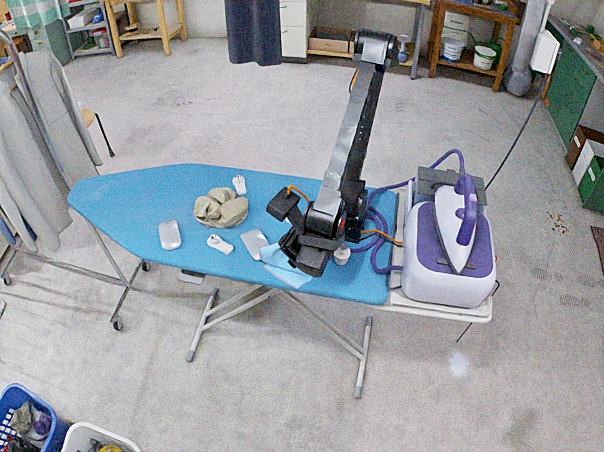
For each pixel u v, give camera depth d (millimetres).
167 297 2000
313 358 1793
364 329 1890
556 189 2562
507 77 3382
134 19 4043
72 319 1879
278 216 851
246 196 1221
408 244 971
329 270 1043
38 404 1446
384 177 2600
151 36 3827
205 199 1136
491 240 948
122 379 1682
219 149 2797
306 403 1648
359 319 1927
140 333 1855
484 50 3279
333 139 2866
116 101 3337
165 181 1271
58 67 1193
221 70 3626
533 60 696
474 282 872
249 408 1628
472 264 891
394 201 1209
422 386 1685
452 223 904
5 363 1643
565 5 2898
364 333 1876
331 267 1049
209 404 1633
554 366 1682
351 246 1095
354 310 1960
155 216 1168
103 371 1700
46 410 1474
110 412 1561
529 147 2886
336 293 1000
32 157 1164
